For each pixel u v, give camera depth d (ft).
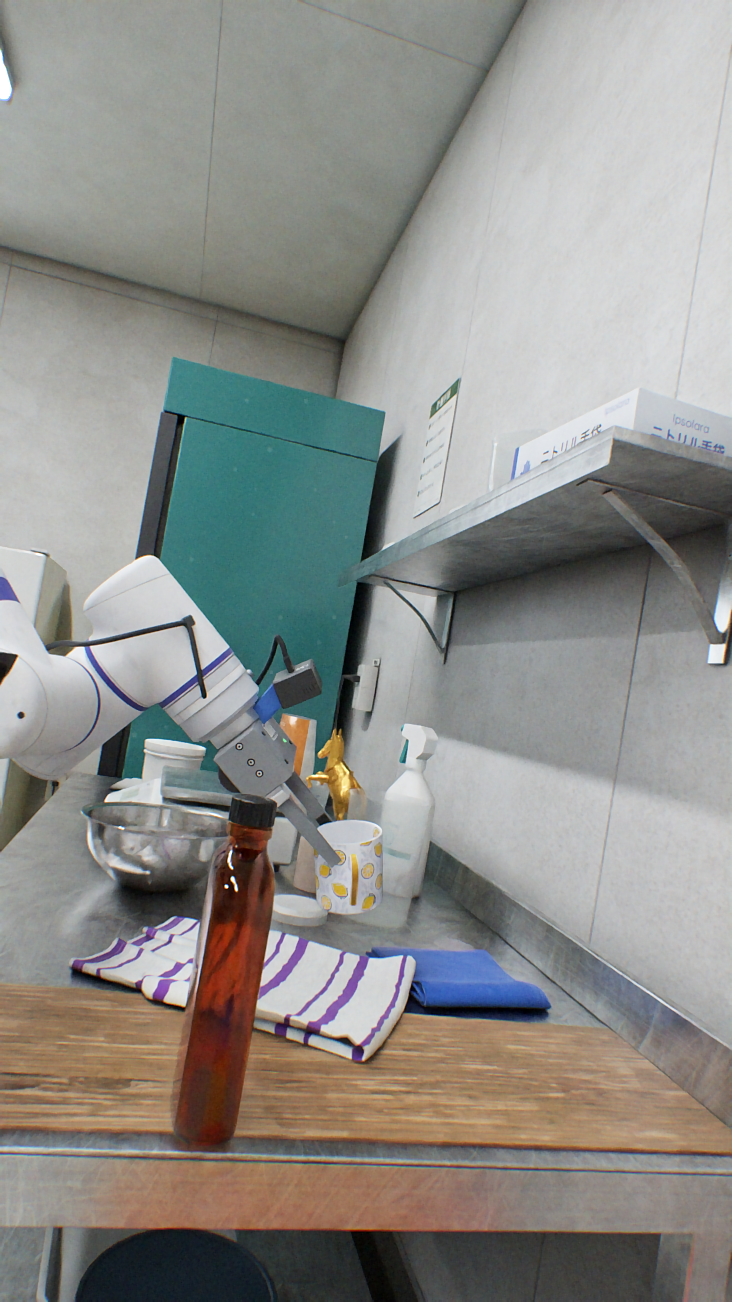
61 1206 1.578
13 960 2.454
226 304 12.530
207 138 8.686
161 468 7.374
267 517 7.609
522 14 6.428
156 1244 3.386
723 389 3.015
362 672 7.274
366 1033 2.196
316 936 3.203
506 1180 1.799
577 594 3.860
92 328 12.195
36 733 2.322
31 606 9.950
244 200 9.707
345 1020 2.295
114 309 12.266
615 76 4.459
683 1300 1.961
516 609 4.533
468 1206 1.779
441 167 8.333
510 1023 2.615
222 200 9.783
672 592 3.111
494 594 4.893
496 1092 2.116
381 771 6.662
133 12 7.153
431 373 7.283
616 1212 1.865
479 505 3.168
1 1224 1.552
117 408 12.296
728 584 2.762
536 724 4.049
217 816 3.876
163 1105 1.781
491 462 5.342
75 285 12.130
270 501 7.614
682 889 2.763
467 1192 1.778
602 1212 1.857
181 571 7.429
